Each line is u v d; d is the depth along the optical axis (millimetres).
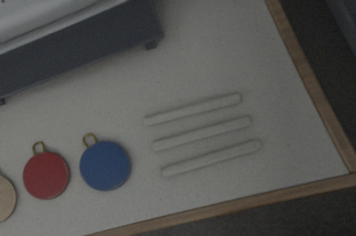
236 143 474
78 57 524
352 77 1135
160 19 535
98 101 538
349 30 1126
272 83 476
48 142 549
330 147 446
